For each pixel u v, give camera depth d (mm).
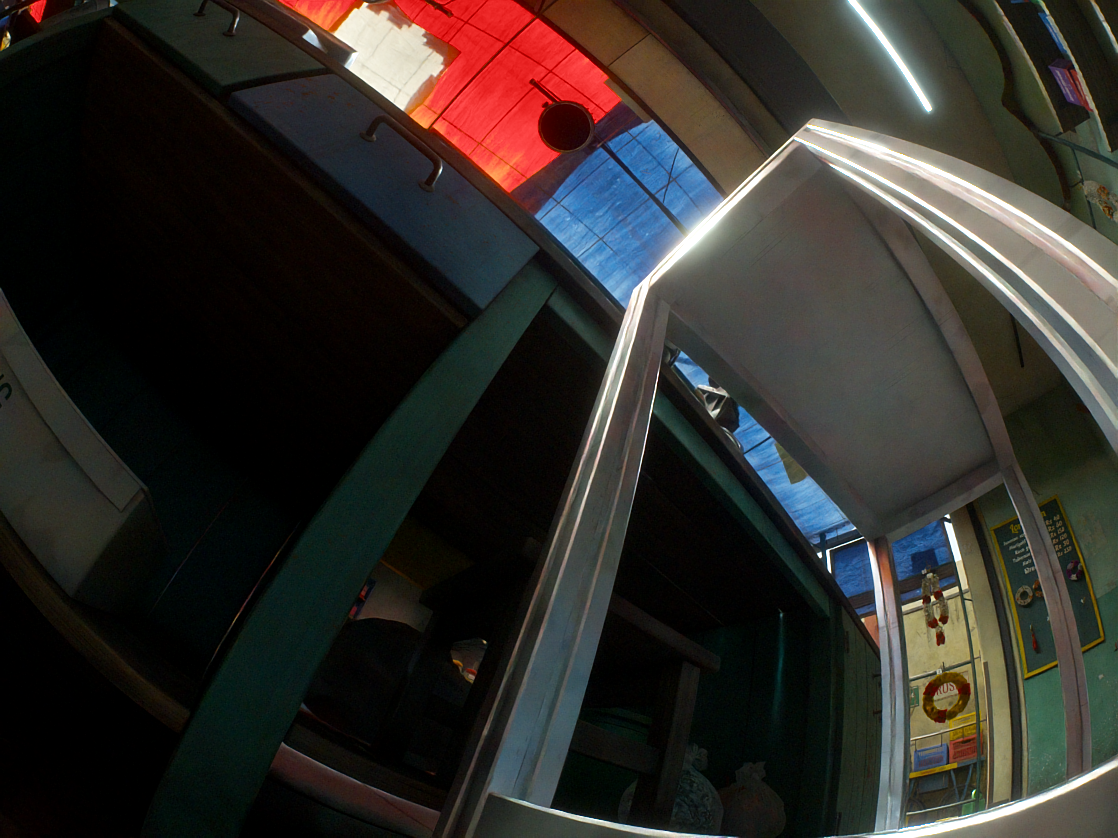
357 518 279
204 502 748
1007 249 90
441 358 386
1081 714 180
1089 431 1465
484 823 154
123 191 388
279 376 561
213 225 404
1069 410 1683
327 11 1606
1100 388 58
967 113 1188
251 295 468
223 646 641
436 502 1036
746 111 1513
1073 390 1615
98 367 636
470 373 402
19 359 147
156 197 388
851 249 449
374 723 555
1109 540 1068
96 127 304
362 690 572
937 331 464
